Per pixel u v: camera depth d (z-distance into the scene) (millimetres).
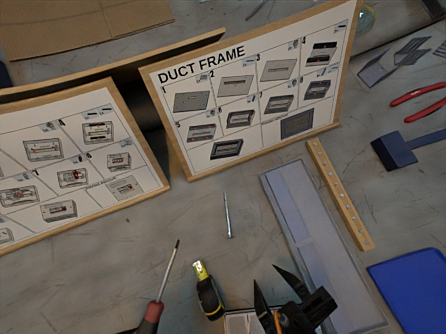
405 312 635
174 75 506
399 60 803
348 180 714
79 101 484
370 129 751
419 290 646
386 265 657
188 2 864
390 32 829
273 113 649
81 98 482
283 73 582
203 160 678
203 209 694
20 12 834
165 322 629
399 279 650
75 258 666
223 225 684
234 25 843
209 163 693
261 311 471
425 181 714
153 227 683
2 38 812
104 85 480
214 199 701
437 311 638
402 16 840
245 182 713
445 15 834
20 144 507
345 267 654
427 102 770
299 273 655
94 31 826
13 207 594
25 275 660
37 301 646
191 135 612
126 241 675
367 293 641
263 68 557
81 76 480
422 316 635
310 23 527
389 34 827
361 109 767
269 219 688
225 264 660
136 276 654
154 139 745
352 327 616
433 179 715
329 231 676
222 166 707
